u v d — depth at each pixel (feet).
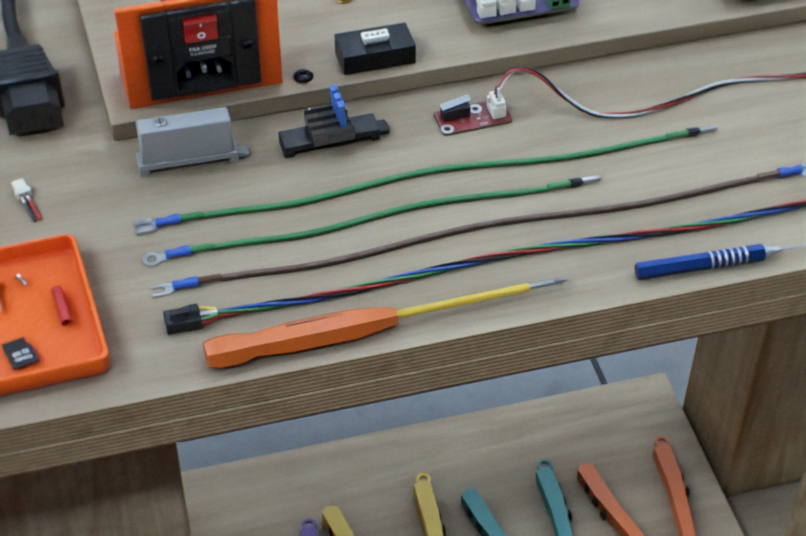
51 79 2.809
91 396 2.492
